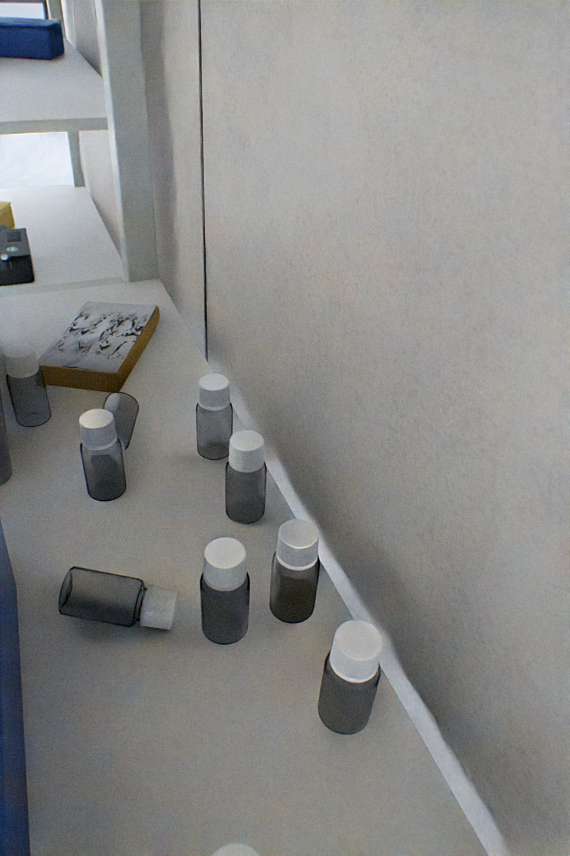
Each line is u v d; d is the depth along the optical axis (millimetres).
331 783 441
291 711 480
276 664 510
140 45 847
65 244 1490
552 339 303
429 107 354
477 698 426
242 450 575
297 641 527
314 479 627
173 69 810
